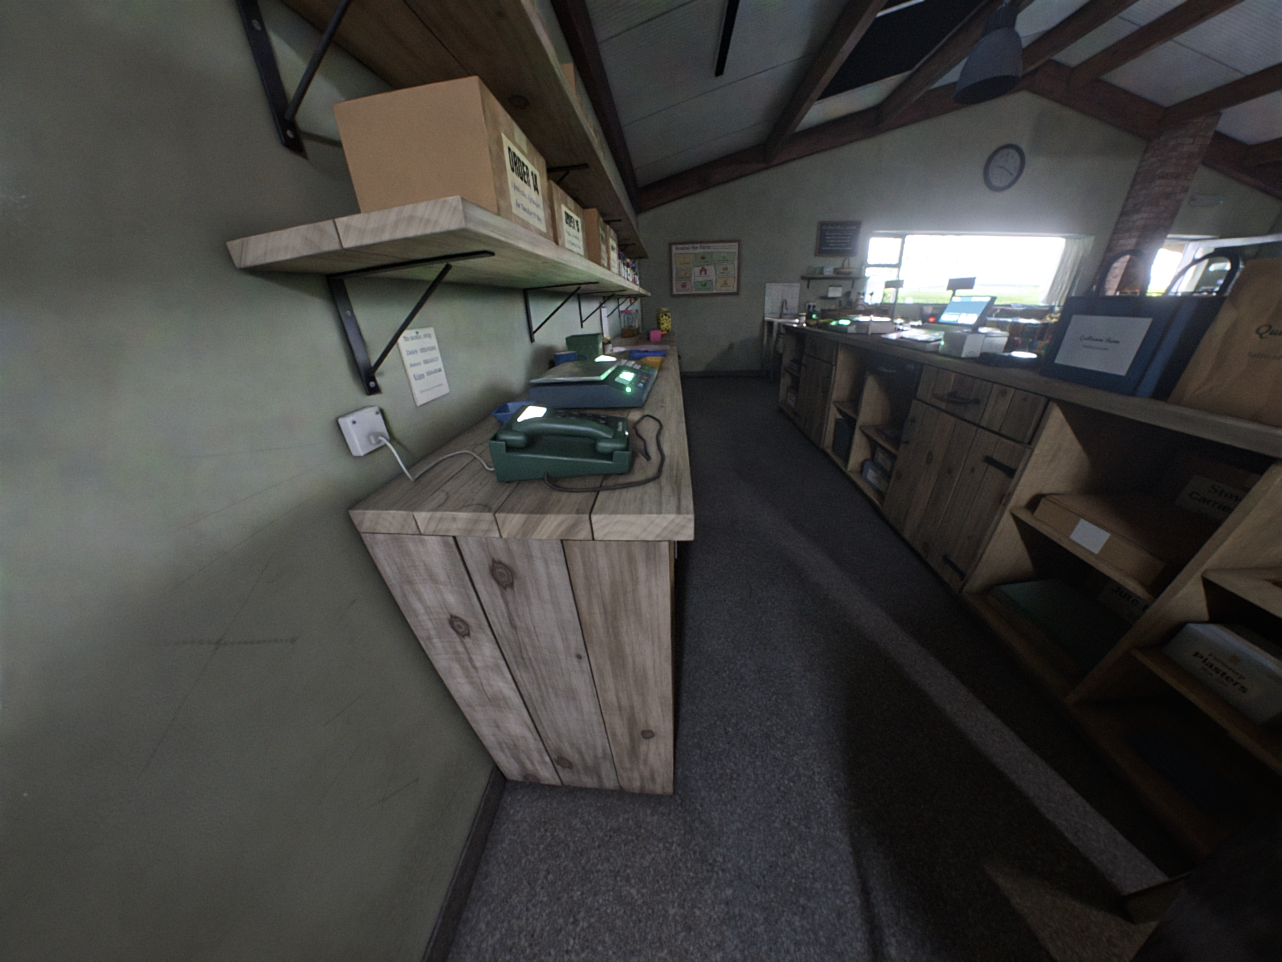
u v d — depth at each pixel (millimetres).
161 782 243
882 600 1301
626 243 2088
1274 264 486
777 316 4897
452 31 398
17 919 169
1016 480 969
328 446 420
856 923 569
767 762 842
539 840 715
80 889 194
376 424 477
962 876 606
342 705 418
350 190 435
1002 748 801
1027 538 1054
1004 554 1090
